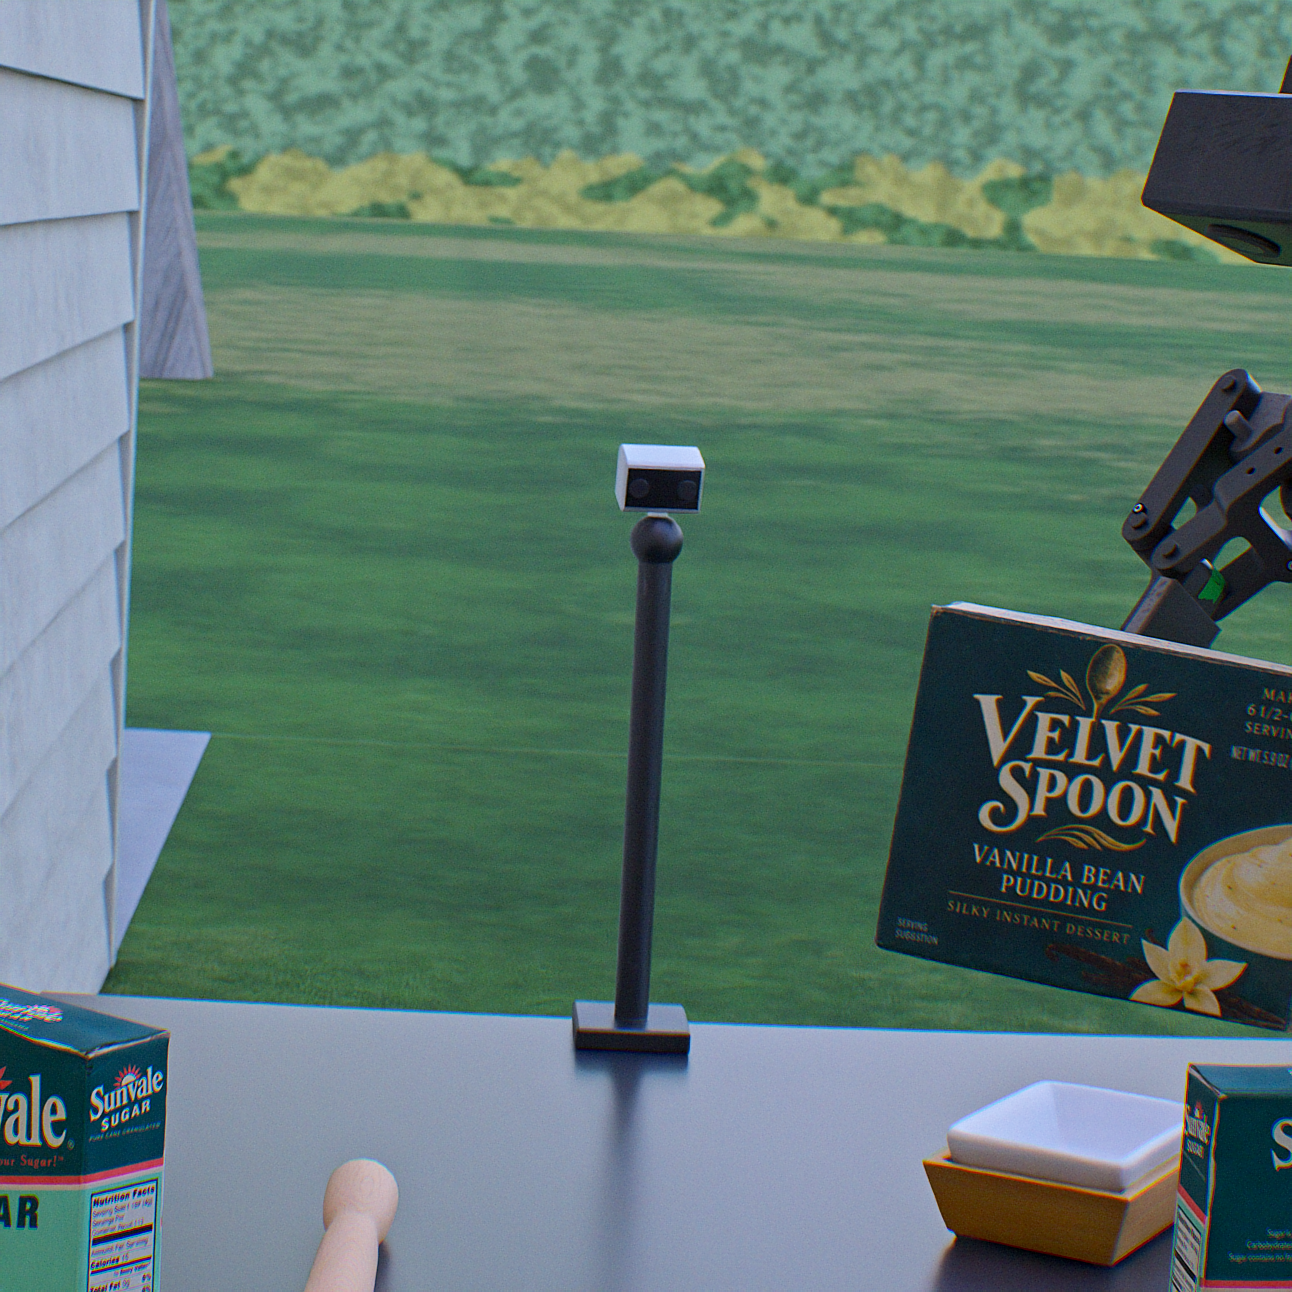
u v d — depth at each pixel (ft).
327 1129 5.143
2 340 12.202
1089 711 2.746
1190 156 2.773
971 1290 4.490
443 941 18.359
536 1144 5.120
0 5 11.756
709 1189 4.922
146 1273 3.450
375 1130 5.152
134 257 17.177
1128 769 2.731
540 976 17.650
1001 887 2.764
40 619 13.690
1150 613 2.877
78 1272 3.376
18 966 13.607
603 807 22.595
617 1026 5.725
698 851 21.231
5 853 13.066
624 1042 5.704
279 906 19.021
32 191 12.849
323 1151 5.023
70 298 14.415
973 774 2.775
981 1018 17.124
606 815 22.311
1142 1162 4.617
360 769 23.580
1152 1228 4.707
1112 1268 4.603
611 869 20.542
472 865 20.459
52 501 14.323
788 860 21.068
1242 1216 3.401
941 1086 5.563
